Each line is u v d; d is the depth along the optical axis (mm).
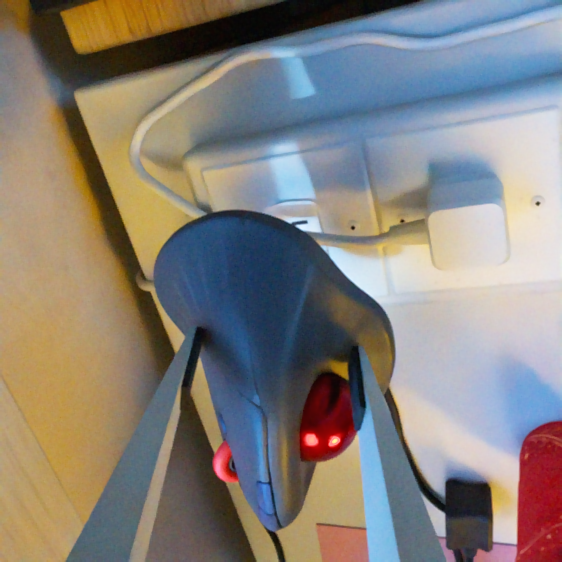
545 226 272
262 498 203
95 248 377
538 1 253
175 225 350
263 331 190
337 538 442
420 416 372
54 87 357
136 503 134
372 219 291
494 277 289
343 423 206
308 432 203
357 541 438
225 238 202
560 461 315
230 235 202
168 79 309
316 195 292
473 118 258
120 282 398
